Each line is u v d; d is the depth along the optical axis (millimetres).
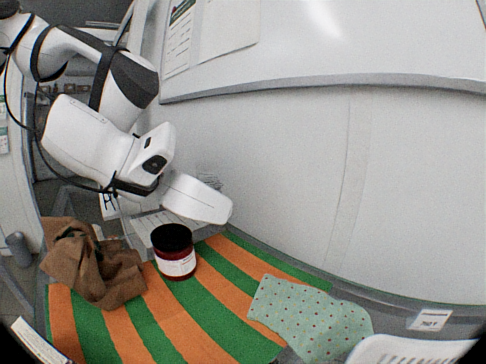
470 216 98
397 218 179
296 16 249
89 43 192
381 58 175
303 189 284
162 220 398
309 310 170
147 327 126
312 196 273
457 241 106
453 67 108
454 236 111
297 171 290
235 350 116
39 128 2371
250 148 359
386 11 154
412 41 141
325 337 120
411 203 166
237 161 388
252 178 362
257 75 318
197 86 460
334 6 203
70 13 1300
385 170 194
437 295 103
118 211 383
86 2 1249
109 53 202
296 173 292
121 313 133
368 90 201
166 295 190
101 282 141
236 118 381
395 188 183
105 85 209
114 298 130
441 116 135
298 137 285
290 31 261
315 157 267
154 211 594
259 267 270
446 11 92
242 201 388
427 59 132
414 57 144
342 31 204
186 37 497
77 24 1625
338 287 211
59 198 385
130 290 156
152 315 148
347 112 227
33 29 133
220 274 250
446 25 99
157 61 717
